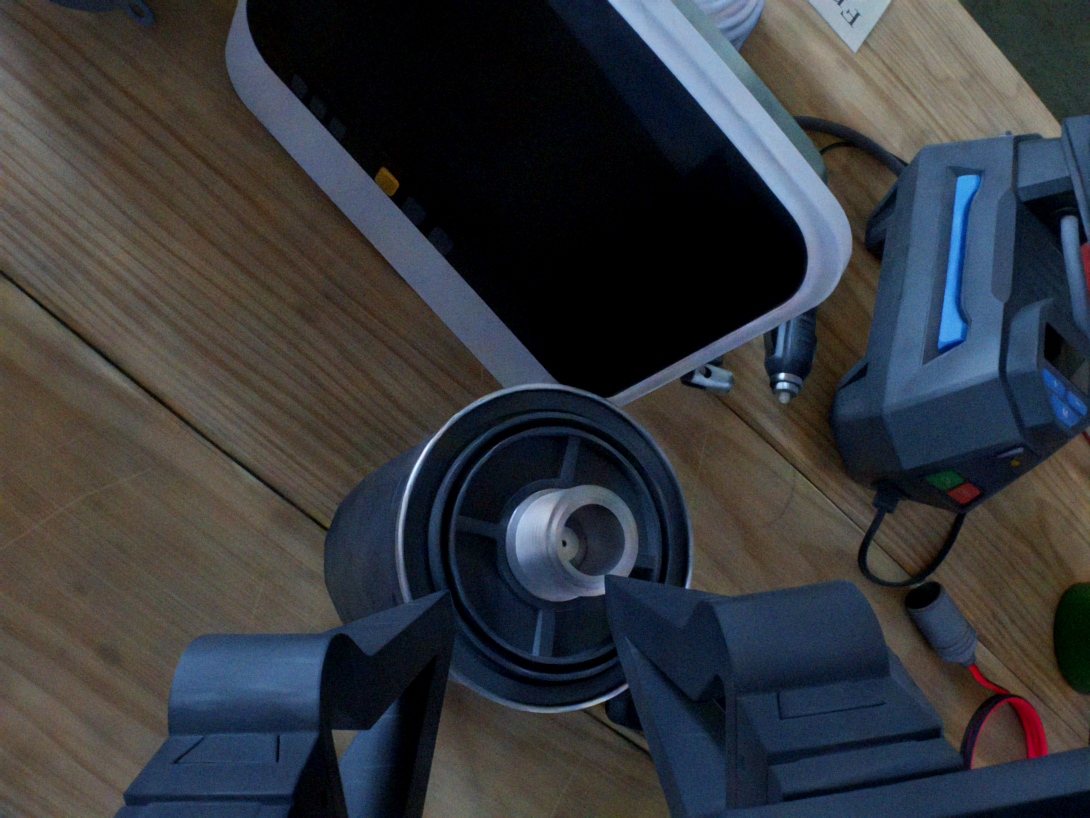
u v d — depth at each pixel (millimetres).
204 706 85
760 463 371
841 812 64
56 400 248
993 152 354
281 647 90
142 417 260
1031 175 334
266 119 295
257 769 77
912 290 352
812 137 443
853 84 476
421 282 305
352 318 300
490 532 176
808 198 189
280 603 266
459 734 282
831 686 84
